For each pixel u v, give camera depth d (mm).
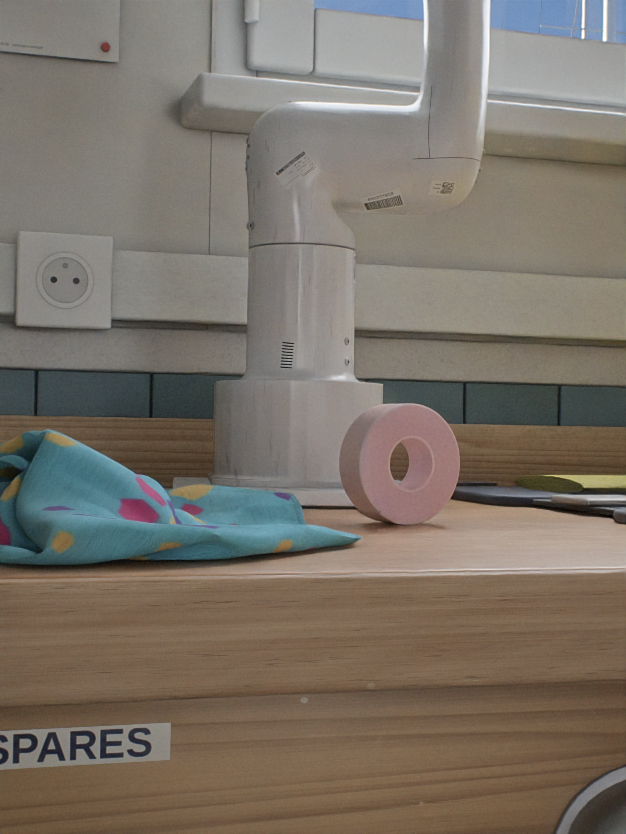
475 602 495
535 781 528
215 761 489
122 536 493
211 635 465
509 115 1151
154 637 459
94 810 476
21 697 445
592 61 1291
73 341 1118
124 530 494
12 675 444
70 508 524
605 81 1295
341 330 931
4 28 1101
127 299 1114
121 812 479
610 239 1275
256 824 494
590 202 1269
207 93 1072
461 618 493
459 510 874
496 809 523
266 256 927
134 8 1140
